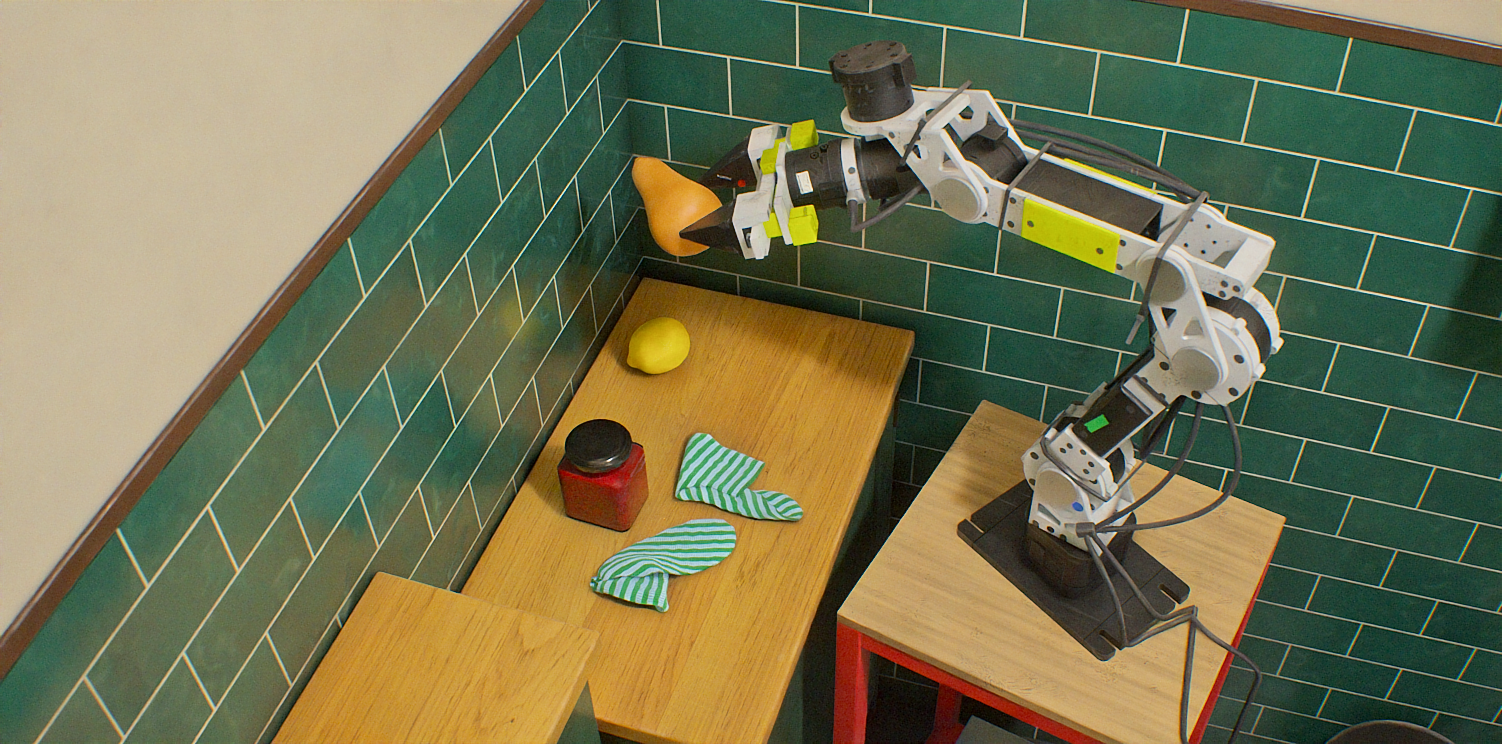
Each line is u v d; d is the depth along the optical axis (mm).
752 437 1544
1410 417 1519
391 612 1197
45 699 835
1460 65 1229
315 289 1047
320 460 1104
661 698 1313
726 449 1526
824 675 1685
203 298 927
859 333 1656
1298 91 1304
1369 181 1342
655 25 1492
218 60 888
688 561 1420
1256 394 1569
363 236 1098
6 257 745
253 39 918
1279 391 1556
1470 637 1718
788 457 1522
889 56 1186
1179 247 1083
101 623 877
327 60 1007
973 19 1368
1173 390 1165
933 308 1639
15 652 802
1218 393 1136
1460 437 1514
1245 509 1473
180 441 924
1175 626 1371
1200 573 1416
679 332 1585
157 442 903
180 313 906
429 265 1212
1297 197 1382
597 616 1381
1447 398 1485
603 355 1641
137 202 842
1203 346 1109
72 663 855
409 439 1243
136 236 848
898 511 1902
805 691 1578
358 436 1155
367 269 1114
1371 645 1787
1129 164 1175
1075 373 1636
